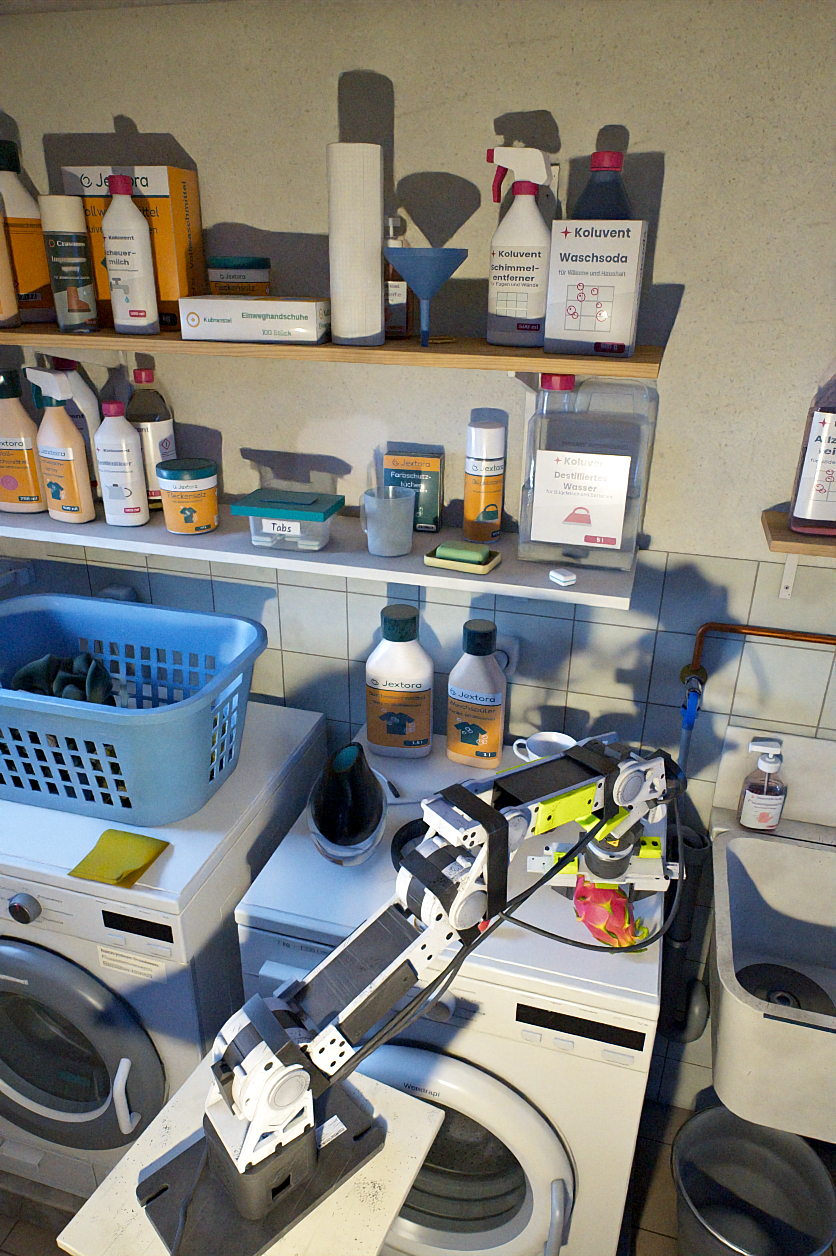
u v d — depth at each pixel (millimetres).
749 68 1158
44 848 1315
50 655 1521
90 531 1468
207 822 1382
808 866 1516
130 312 1309
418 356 1168
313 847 1329
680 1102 1948
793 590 1419
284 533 1373
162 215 1336
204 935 1314
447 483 1514
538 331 1235
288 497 1394
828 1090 1221
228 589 1732
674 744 1592
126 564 1778
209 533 1469
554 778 901
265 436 1575
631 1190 1683
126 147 1435
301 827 1374
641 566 1474
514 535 1488
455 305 1389
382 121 1310
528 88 1239
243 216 1426
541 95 1238
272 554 1373
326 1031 756
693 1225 1529
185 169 1357
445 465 1501
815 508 1234
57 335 1309
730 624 1462
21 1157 1595
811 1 1112
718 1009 1315
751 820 1529
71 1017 1332
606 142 1239
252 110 1356
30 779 1430
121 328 1327
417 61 1265
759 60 1152
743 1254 1437
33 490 1538
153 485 1563
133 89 1394
